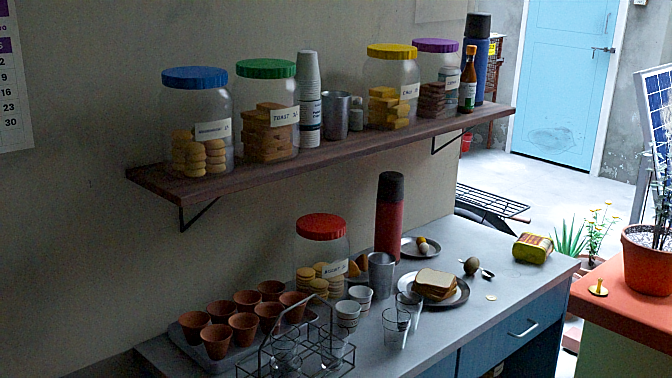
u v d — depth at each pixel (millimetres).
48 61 1178
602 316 2031
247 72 1334
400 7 1790
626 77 5001
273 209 1665
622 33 4918
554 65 5361
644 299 2058
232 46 1444
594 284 2140
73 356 1378
